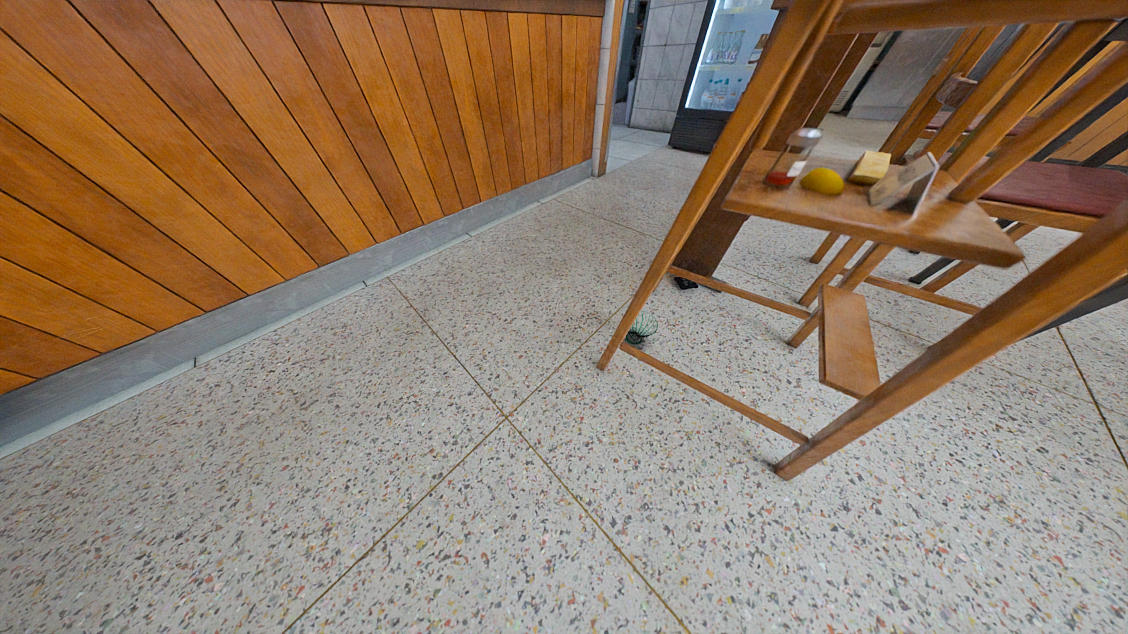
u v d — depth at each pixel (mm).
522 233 1417
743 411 551
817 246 1219
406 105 963
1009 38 2234
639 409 704
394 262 1228
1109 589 449
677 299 1002
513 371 803
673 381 759
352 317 1002
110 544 545
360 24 784
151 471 642
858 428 413
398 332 937
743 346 836
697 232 951
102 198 630
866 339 506
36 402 706
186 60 618
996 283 996
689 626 438
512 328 929
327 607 470
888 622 433
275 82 726
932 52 2483
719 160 327
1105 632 418
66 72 533
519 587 478
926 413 667
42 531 565
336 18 746
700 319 925
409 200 1141
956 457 596
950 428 640
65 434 717
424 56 931
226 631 454
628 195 1724
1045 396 686
